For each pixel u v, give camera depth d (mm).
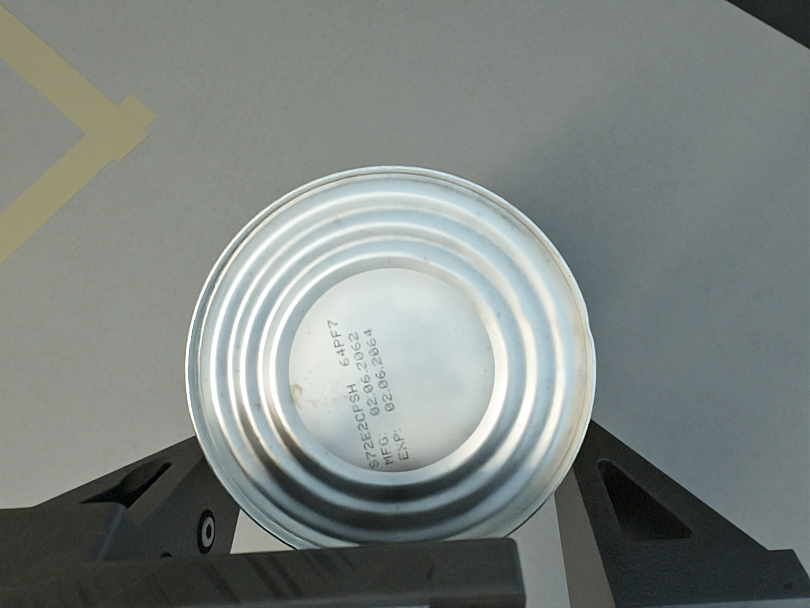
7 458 313
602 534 99
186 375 102
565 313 106
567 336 106
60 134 363
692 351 310
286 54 371
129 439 312
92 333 329
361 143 352
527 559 288
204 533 107
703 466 295
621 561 95
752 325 312
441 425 107
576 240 329
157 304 331
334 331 105
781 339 309
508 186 340
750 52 355
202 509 108
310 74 366
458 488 108
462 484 108
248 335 104
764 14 1202
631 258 325
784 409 300
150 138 360
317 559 72
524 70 359
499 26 368
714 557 94
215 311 104
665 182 336
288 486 107
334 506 107
